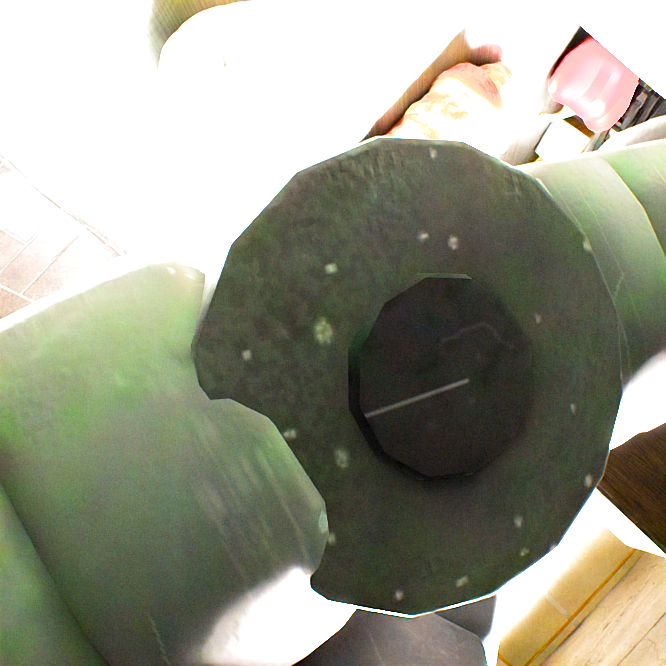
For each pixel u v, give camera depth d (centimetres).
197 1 20.7
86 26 18.1
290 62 19.2
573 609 449.6
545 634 448.2
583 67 54.7
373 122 37.7
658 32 42.6
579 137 70.7
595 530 461.1
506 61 44.9
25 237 157.4
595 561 455.6
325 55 20.1
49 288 179.9
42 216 156.9
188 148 26.4
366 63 32.1
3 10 15.6
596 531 460.8
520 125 63.4
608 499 249.5
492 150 40.7
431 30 34.6
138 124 23.0
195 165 27.6
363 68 32.2
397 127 38.7
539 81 57.3
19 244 157.5
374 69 33.1
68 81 19.1
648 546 255.2
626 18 43.9
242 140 21.1
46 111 19.3
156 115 23.4
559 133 72.3
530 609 454.4
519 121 62.0
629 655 341.1
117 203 25.4
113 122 22.0
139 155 24.3
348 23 28.2
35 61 17.6
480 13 37.5
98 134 21.8
